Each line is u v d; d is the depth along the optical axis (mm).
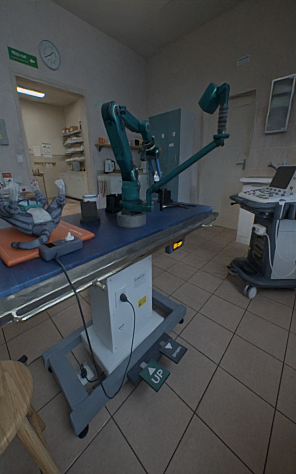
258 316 1434
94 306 1065
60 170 7153
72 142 6404
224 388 972
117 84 3446
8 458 748
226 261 2263
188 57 3209
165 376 877
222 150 3224
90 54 2985
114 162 3421
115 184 3261
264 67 2509
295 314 1444
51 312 1506
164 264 2218
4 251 574
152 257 2394
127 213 847
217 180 3410
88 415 791
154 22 2878
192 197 3727
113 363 966
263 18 2415
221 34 2788
